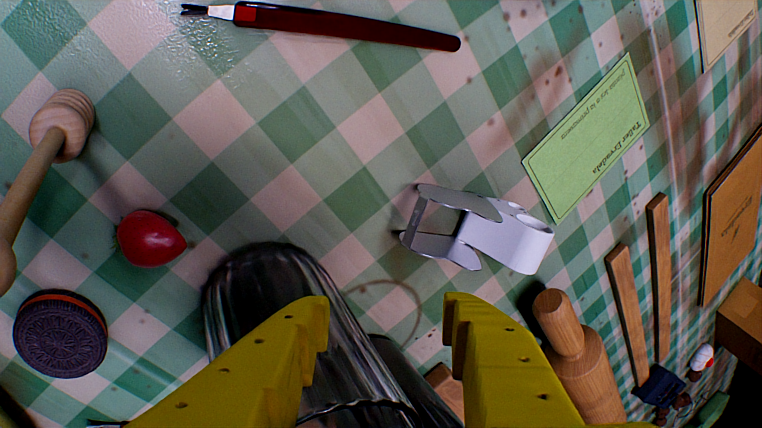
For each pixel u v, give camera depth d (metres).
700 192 0.376
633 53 0.257
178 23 0.151
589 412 0.379
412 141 0.217
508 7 0.206
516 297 0.310
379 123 0.206
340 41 0.181
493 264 0.283
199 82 0.164
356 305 0.249
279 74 0.177
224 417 0.055
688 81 0.295
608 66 0.252
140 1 0.141
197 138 0.173
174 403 0.056
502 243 0.236
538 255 0.231
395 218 0.234
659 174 0.327
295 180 0.200
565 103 0.249
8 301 0.162
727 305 0.559
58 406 0.194
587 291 0.351
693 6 0.264
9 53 0.126
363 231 0.229
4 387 0.175
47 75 0.136
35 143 0.123
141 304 0.193
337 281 0.236
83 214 0.164
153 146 0.167
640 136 0.295
